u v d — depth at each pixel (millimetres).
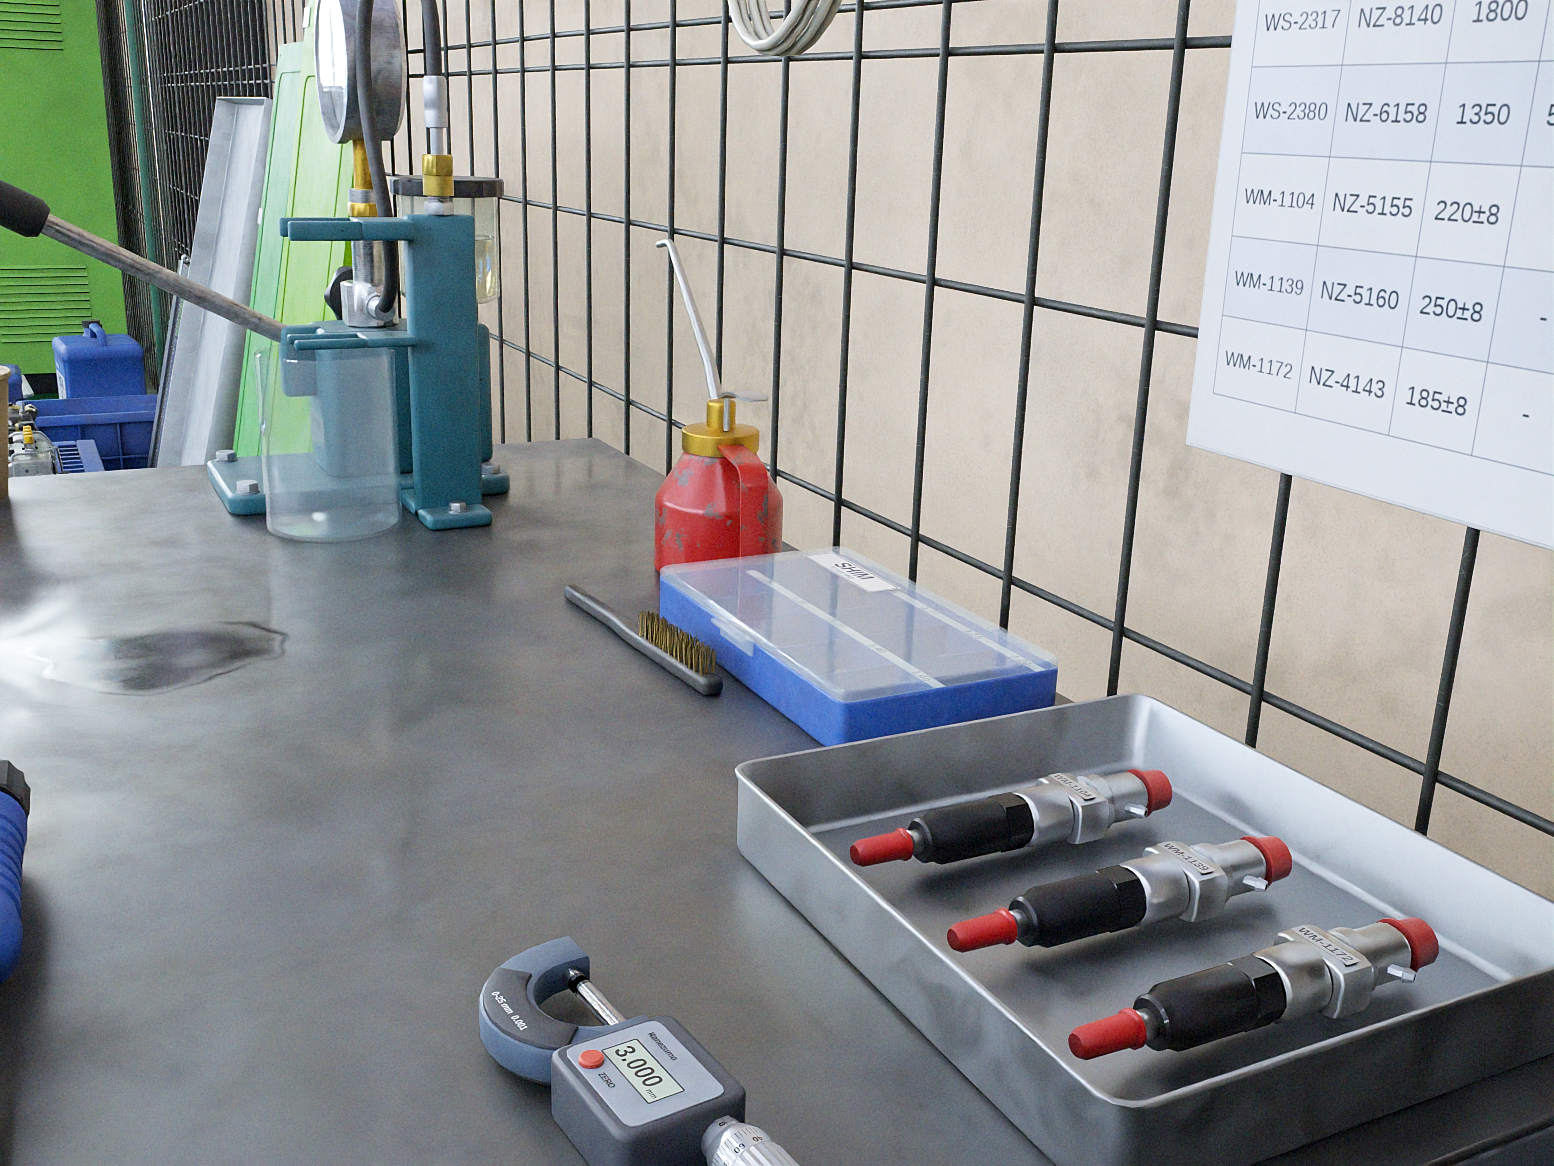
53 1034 454
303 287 1999
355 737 675
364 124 992
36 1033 455
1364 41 585
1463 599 577
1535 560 1062
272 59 5250
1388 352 591
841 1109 432
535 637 811
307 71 2043
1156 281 708
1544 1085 453
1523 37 525
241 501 1026
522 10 1467
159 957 497
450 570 924
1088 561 1507
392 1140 413
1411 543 1156
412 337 981
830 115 1863
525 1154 409
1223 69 1274
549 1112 426
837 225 1875
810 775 592
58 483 1101
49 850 565
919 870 570
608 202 2546
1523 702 1083
